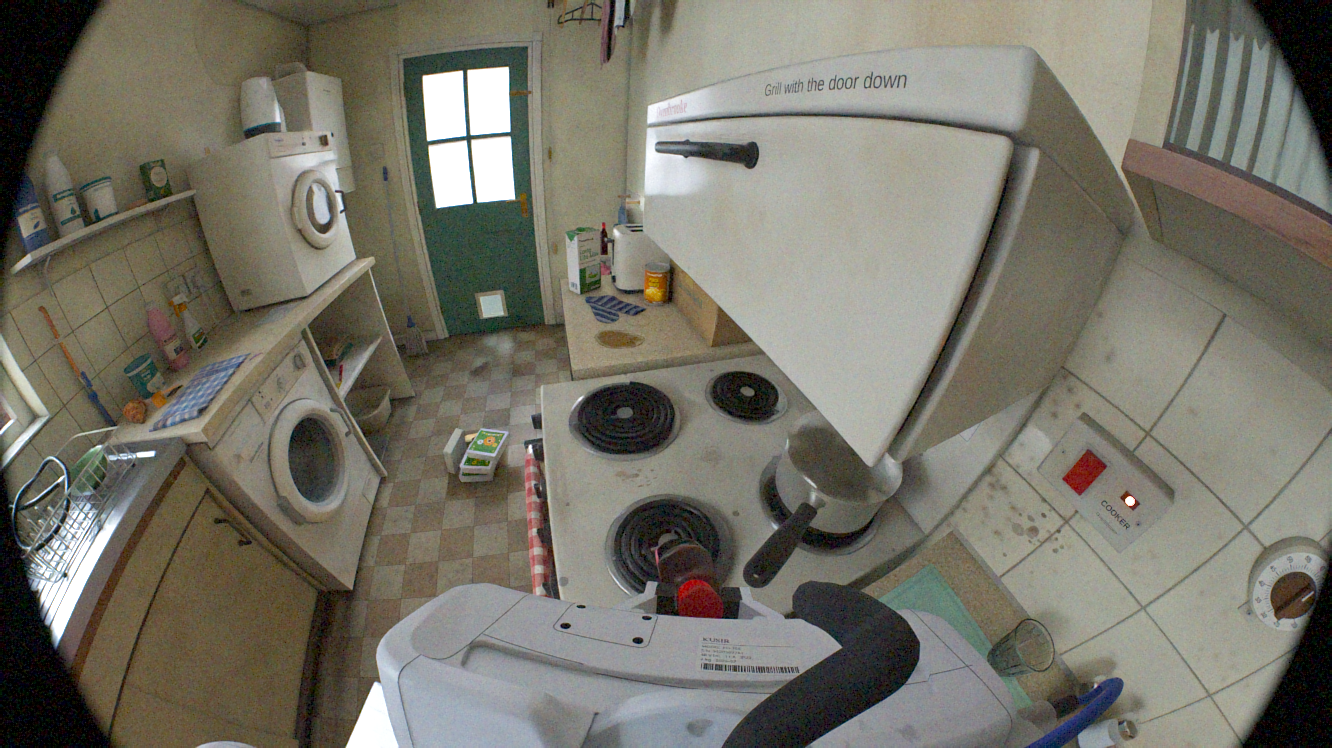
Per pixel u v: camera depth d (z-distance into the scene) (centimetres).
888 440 17.5
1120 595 18.9
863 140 15.3
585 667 8.3
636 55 173.4
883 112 13.8
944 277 12.9
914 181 13.2
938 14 30.8
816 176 19.4
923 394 17.3
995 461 37.6
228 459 51.6
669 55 127.5
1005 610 32.2
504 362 228.5
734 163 28.1
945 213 12.2
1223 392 11.0
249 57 66.5
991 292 12.9
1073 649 22.6
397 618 90.2
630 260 103.2
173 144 44.1
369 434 160.2
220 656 31.6
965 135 10.2
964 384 17.0
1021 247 11.9
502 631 9.3
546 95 183.6
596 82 188.5
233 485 53.1
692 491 52.8
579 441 58.9
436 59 146.1
